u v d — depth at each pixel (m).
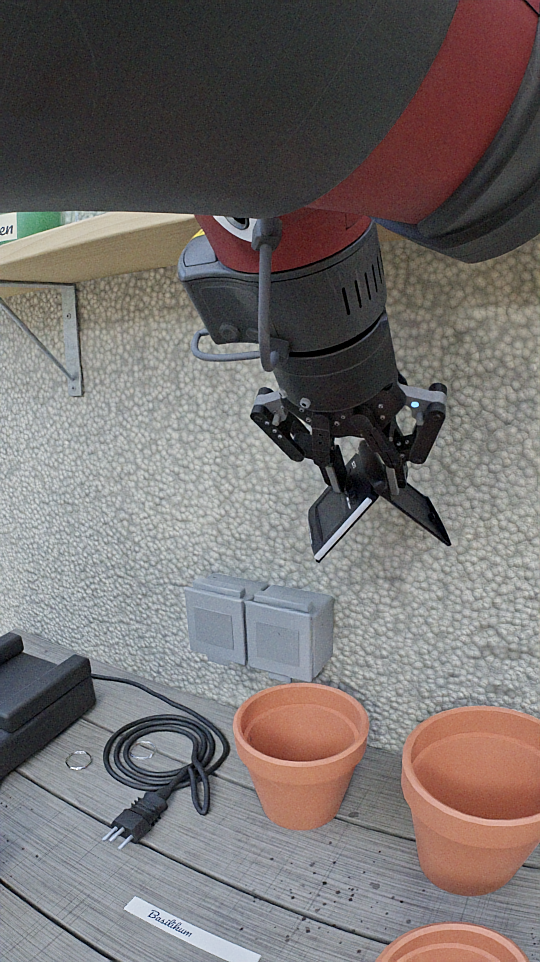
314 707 0.526
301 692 0.529
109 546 0.716
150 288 0.592
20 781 0.518
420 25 0.052
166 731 0.613
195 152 0.058
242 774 0.542
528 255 0.406
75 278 0.599
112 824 0.454
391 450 0.379
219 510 0.614
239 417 0.574
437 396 0.340
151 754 0.569
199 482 0.619
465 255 0.118
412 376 0.478
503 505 0.464
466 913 0.352
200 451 0.608
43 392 0.713
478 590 0.492
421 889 0.384
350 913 0.367
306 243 0.231
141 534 0.681
